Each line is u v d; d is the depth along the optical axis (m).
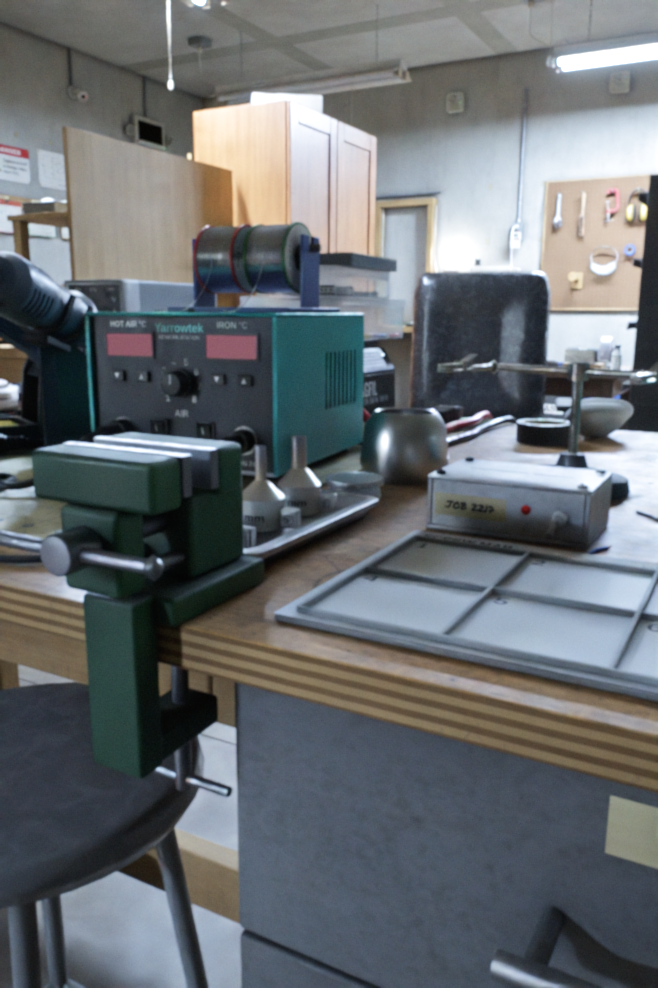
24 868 0.590
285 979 0.363
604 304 5.221
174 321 0.587
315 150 3.397
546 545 0.441
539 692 0.270
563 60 4.162
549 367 0.578
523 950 0.301
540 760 0.262
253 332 0.564
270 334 0.559
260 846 0.355
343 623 0.320
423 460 0.589
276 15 4.584
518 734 0.264
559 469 0.486
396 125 5.672
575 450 0.575
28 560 0.399
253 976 0.373
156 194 2.937
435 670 0.286
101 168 2.692
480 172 5.459
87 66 5.321
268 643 0.308
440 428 0.596
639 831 0.271
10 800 0.652
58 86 5.134
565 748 0.257
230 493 0.359
